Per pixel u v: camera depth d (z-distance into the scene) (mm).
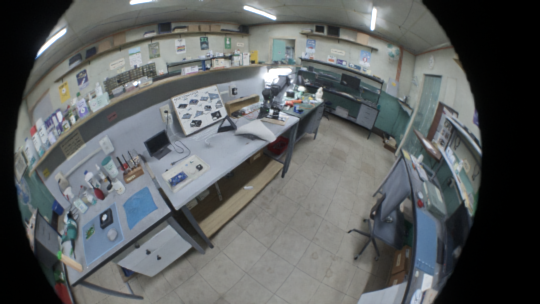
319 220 1297
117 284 596
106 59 1406
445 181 378
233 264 1005
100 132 582
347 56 2395
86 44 771
